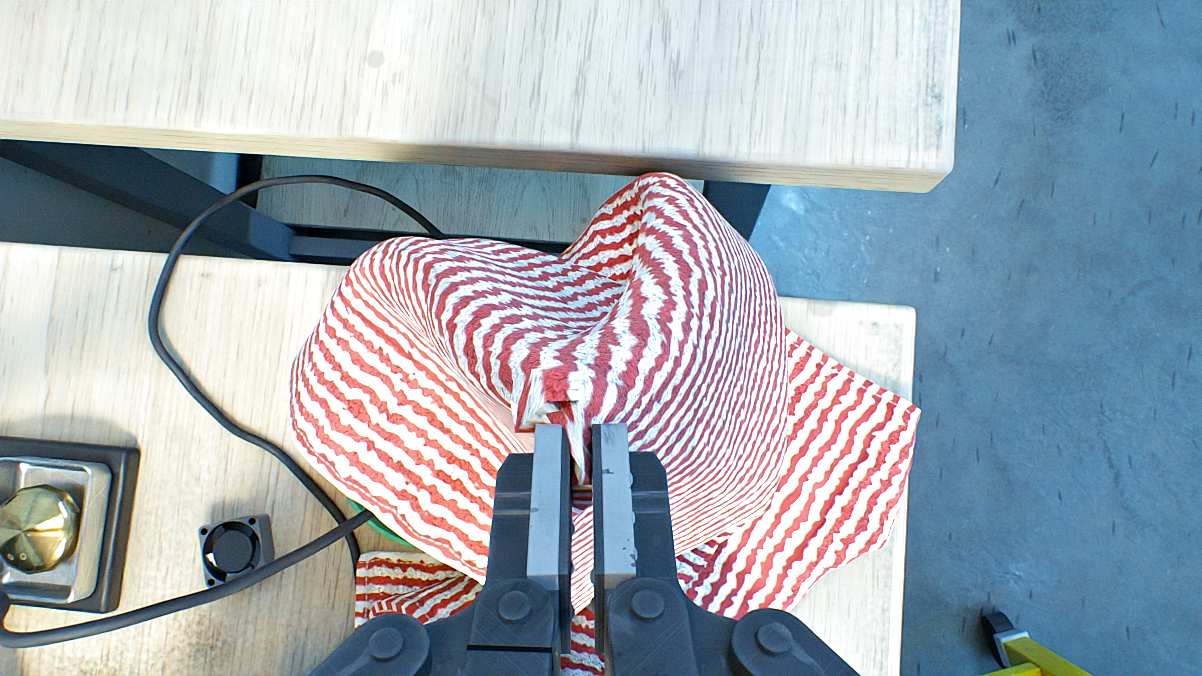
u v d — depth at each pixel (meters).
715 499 0.314
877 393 0.405
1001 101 1.276
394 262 0.289
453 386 0.316
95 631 0.253
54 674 0.432
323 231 1.341
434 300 0.241
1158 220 1.238
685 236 0.274
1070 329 1.231
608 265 0.416
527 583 0.136
